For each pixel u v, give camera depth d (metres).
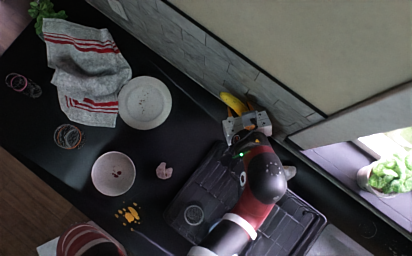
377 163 0.902
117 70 1.205
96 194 1.181
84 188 1.184
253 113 0.847
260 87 0.842
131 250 1.155
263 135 0.867
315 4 0.447
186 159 1.196
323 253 1.396
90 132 1.210
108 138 1.207
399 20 0.376
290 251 1.126
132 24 1.137
